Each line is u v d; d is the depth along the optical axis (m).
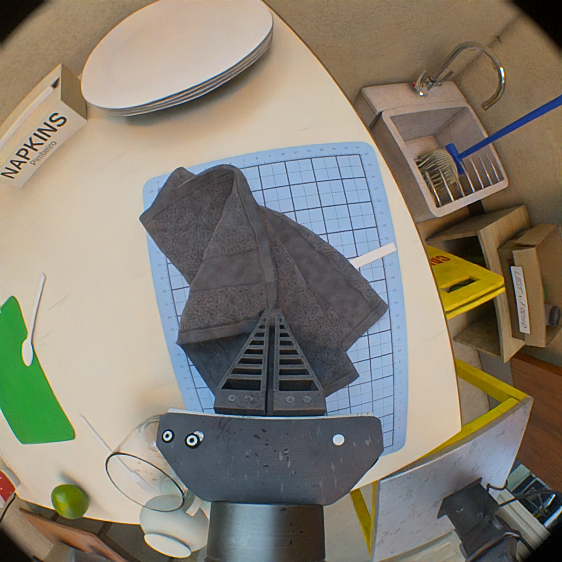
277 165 0.217
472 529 0.177
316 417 0.126
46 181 0.212
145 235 0.221
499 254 0.604
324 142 0.218
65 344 0.227
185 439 0.103
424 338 0.232
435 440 0.242
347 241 0.222
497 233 0.608
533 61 0.231
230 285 0.200
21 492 0.254
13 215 0.213
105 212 0.218
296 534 0.063
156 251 0.220
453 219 0.961
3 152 0.149
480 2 0.165
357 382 0.231
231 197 0.184
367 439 0.105
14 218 0.214
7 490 0.188
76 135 0.210
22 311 0.223
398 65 0.508
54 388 0.231
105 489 0.243
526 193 0.578
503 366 0.802
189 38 0.165
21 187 0.211
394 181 0.222
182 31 0.164
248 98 0.213
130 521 0.249
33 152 0.181
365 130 0.217
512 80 0.362
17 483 0.236
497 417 0.273
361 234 0.222
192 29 0.164
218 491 0.083
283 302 0.207
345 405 0.233
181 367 0.228
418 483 0.258
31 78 0.149
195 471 0.090
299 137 0.217
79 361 0.228
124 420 0.234
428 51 0.429
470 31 0.297
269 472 0.092
